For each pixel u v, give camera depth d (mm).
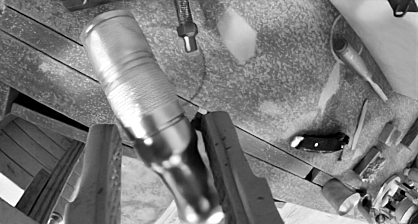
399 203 503
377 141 457
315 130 381
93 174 63
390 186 556
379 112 419
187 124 83
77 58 248
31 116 288
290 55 314
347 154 436
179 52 277
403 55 268
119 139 87
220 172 70
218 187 72
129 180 1288
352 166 460
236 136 80
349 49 300
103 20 74
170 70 283
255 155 366
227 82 307
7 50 217
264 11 281
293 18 294
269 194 62
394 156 518
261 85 321
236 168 68
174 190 80
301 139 367
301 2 288
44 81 246
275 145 369
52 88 252
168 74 284
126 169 1256
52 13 220
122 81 74
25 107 280
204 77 297
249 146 356
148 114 75
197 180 80
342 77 354
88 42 75
